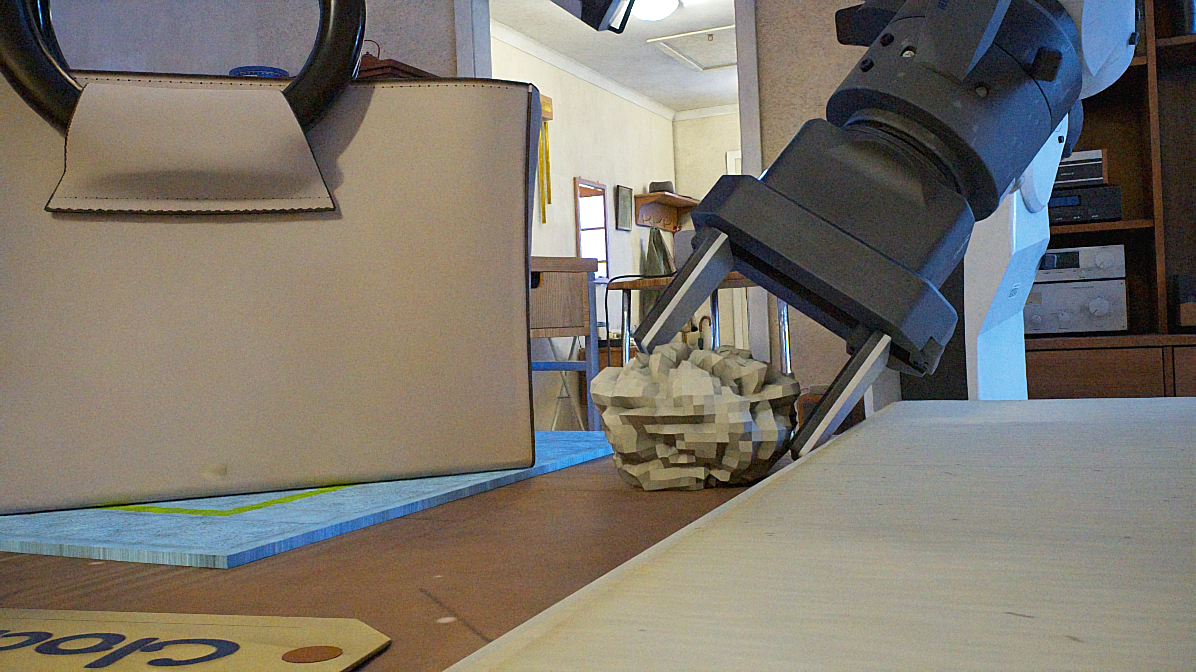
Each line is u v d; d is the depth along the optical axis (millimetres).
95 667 207
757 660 137
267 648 220
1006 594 163
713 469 419
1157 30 2726
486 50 3708
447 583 280
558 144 6303
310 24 3940
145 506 416
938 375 900
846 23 896
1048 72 415
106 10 4400
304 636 229
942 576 176
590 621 159
